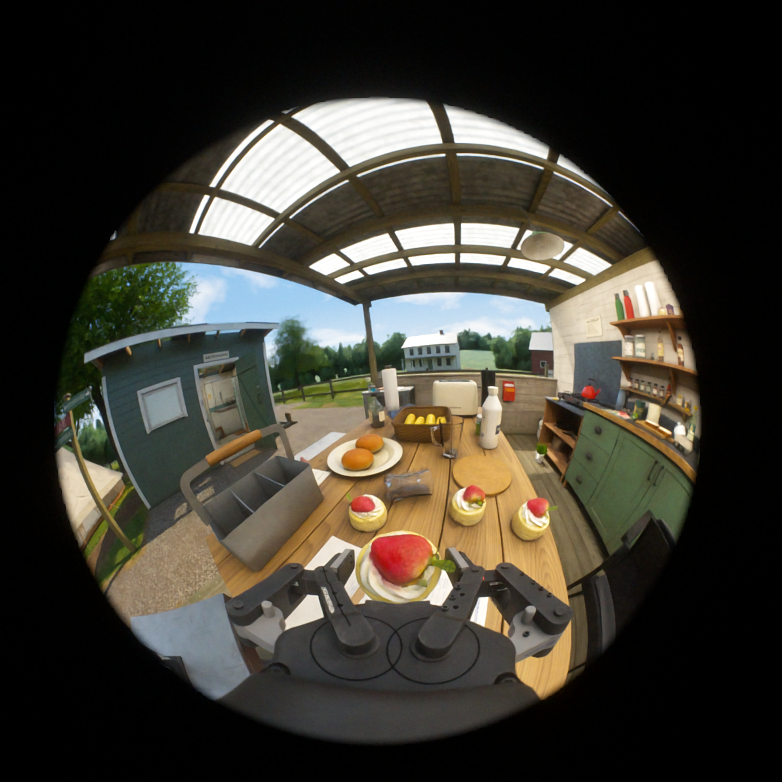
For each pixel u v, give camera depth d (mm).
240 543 143
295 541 239
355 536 259
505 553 150
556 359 1353
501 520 217
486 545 181
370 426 856
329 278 1493
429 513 292
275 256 763
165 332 708
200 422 1785
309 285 1612
